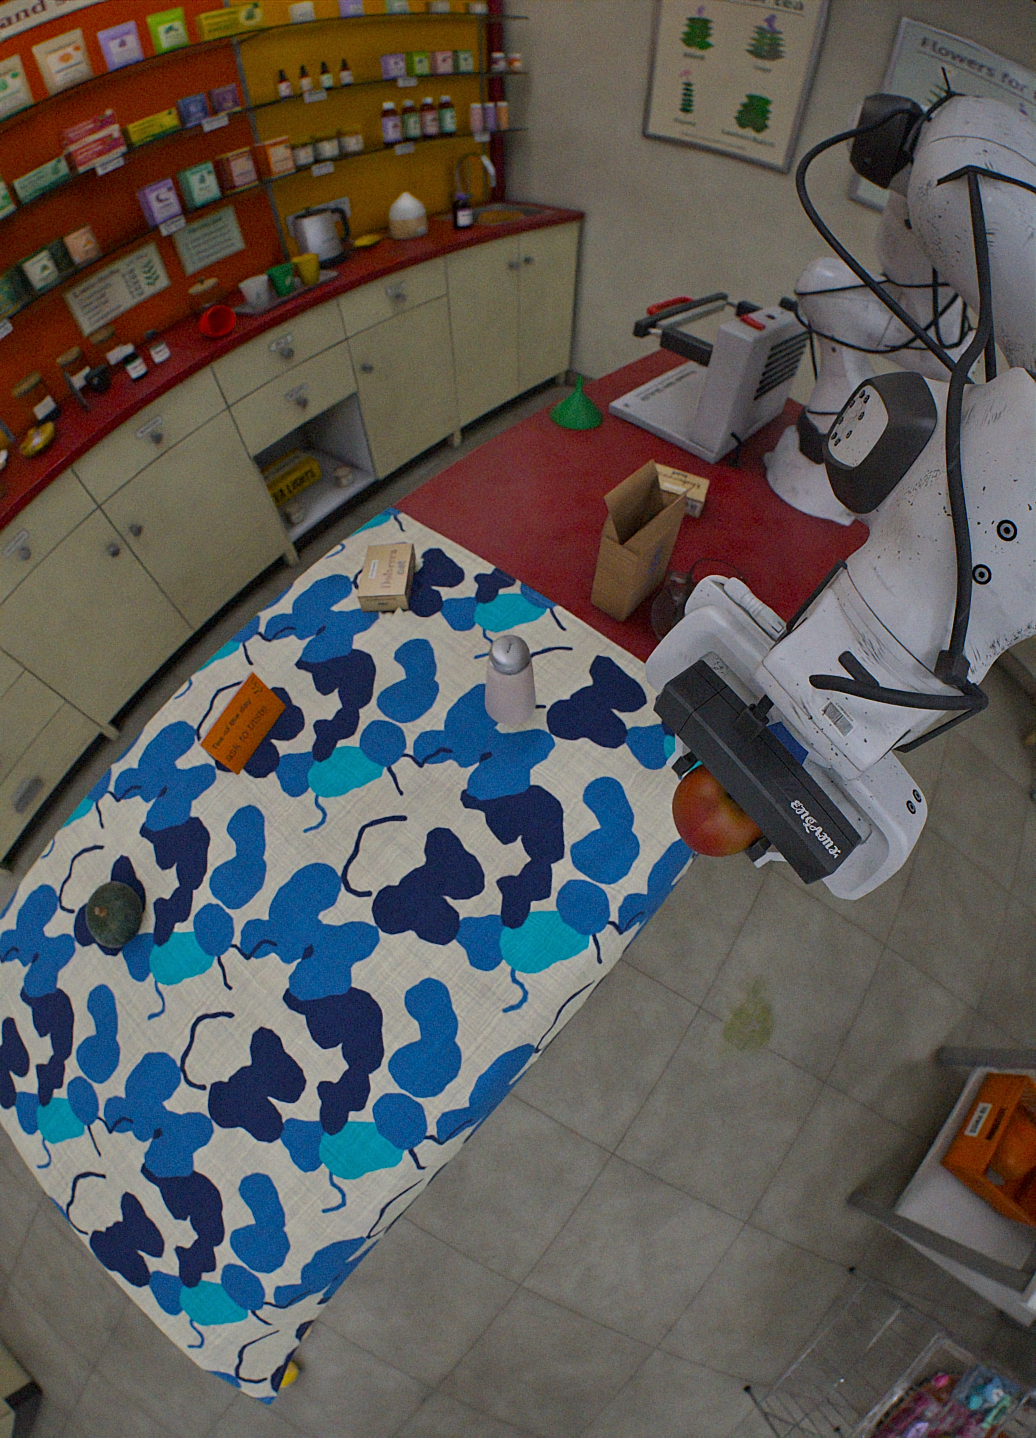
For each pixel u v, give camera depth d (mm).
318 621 649
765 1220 1256
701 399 645
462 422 1860
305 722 611
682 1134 1329
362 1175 483
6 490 815
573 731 607
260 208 864
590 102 772
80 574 1120
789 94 474
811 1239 1233
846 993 1418
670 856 573
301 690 623
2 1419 722
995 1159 1031
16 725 1217
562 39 521
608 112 794
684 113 697
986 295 115
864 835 281
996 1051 1118
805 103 481
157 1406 1035
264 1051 518
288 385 1204
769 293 1212
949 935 1455
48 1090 495
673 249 1247
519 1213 1277
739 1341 1154
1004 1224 1052
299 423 1342
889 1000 1409
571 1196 1289
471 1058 515
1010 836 1541
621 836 575
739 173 841
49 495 891
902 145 124
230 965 540
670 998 1423
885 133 121
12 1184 1221
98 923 502
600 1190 1292
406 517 693
